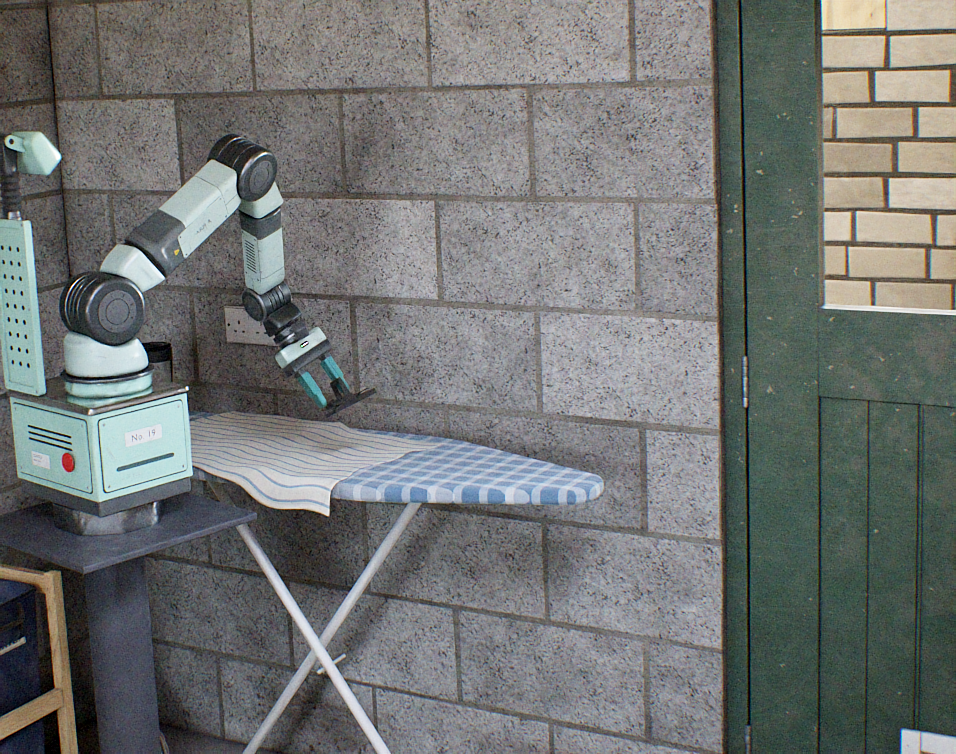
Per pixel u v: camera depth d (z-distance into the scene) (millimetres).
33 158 2865
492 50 3403
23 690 3611
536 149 3389
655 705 3456
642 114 3247
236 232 3852
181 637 4173
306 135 3697
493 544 3611
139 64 3925
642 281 3308
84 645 4278
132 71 3940
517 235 3447
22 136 2878
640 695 3474
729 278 3234
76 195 4107
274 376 3864
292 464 3358
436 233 3556
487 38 3405
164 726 4257
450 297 3563
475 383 3567
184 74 3856
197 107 3852
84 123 4052
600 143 3308
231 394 3946
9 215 2872
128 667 2970
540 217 3410
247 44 3742
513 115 3403
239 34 3750
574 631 3537
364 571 3471
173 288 3989
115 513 2877
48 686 4173
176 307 3992
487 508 3603
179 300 3983
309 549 3897
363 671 3870
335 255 3709
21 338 2898
